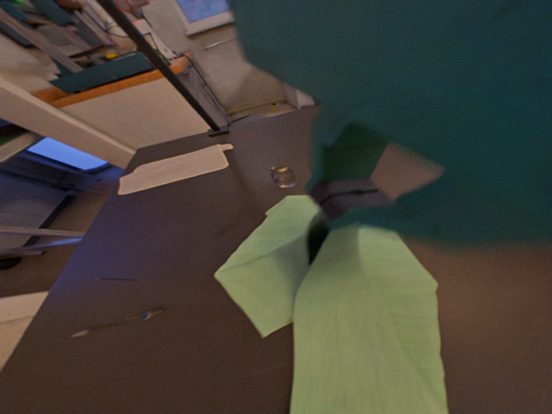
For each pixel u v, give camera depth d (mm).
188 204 298
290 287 159
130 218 306
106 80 665
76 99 689
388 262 167
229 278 178
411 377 109
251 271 182
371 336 130
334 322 141
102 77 653
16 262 1178
